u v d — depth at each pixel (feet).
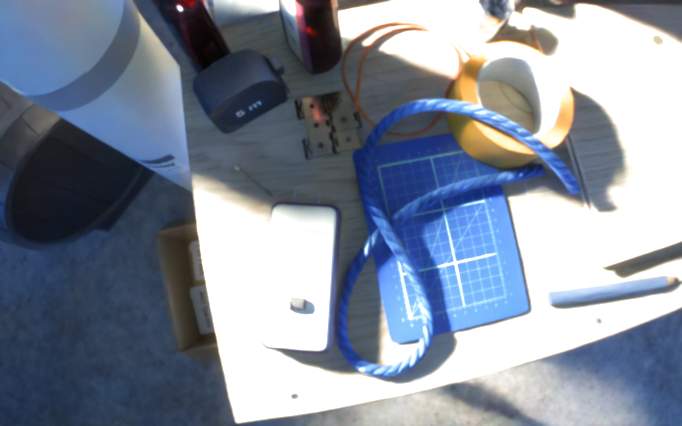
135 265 3.869
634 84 1.268
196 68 1.169
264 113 1.290
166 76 1.746
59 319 3.793
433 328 1.170
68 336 3.767
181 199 3.958
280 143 1.299
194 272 3.743
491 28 1.253
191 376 3.707
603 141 1.237
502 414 3.607
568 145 1.279
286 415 1.178
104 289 3.837
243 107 1.172
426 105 1.155
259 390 1.190
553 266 1.230
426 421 3.616
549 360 3.674
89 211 3.304
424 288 1.182
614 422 3.549
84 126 1.623
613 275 1.221
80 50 1.176
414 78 1.326
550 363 3.669
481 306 1.208
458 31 1.351
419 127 1.301
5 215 2.332
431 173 1.269
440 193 1.225
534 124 1.299
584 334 1.195
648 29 1.304
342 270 1.240
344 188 1.276
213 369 3.716
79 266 3.873
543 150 1.068
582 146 1.236
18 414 3.633
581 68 1.277
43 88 1.227
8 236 2.495
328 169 1.285
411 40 1.347
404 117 1.222
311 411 1.179
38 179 2.512
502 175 1.230
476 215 1.248
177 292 3.399
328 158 1.290
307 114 1.293
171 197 3.962
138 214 3.943
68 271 3.867
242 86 1.091
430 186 1.263
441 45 1.344
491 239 1.237
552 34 1.297
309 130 1.285
